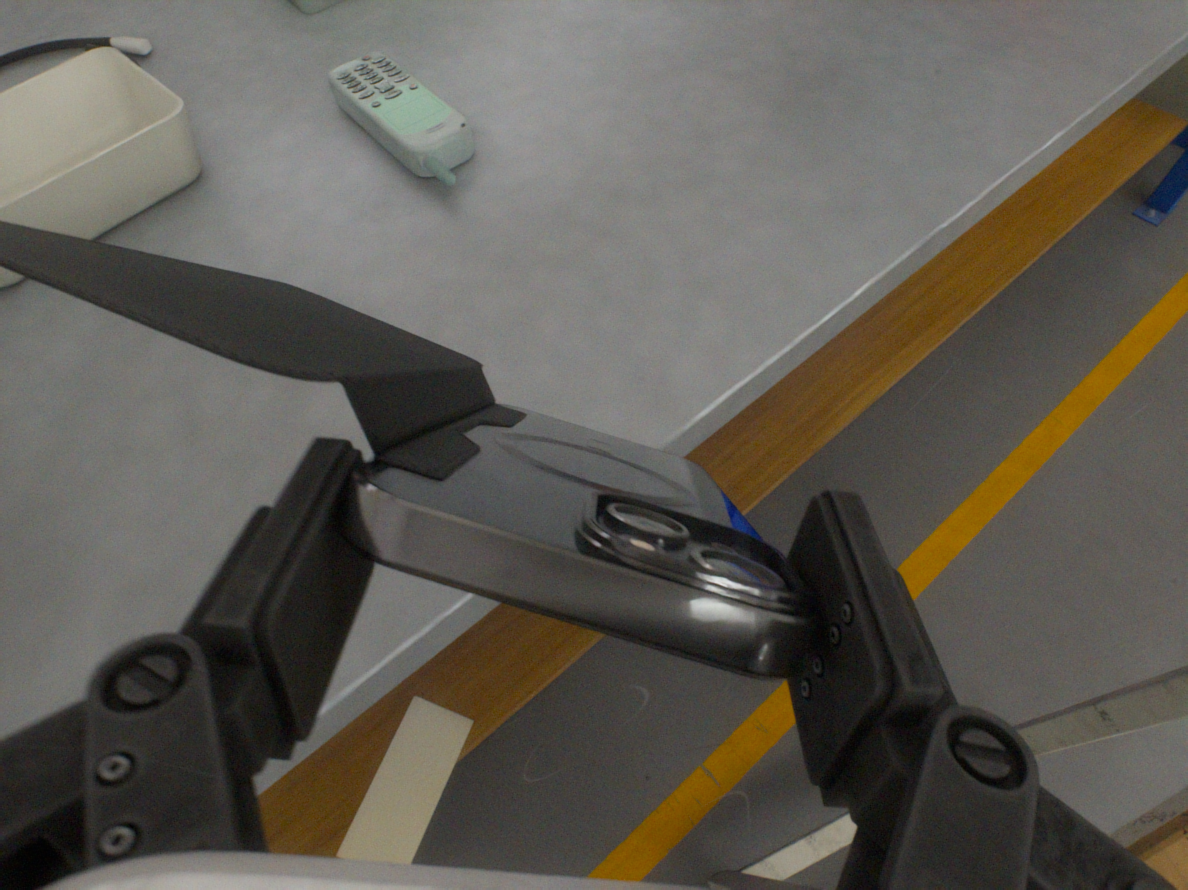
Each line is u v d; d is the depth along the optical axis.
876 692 0.085
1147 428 1.200
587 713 1.006
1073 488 1.148
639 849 0.908
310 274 0.392
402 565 0.093
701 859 0.898
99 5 0.603
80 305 0.392
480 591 0.094
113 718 0.071
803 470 1.200
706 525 0.130
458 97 0.481
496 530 0.093
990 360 1.302
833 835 0.789
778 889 0.492
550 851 0.914
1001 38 0.479
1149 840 0.208
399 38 0.532
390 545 0.093
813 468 1.201
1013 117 0.429
